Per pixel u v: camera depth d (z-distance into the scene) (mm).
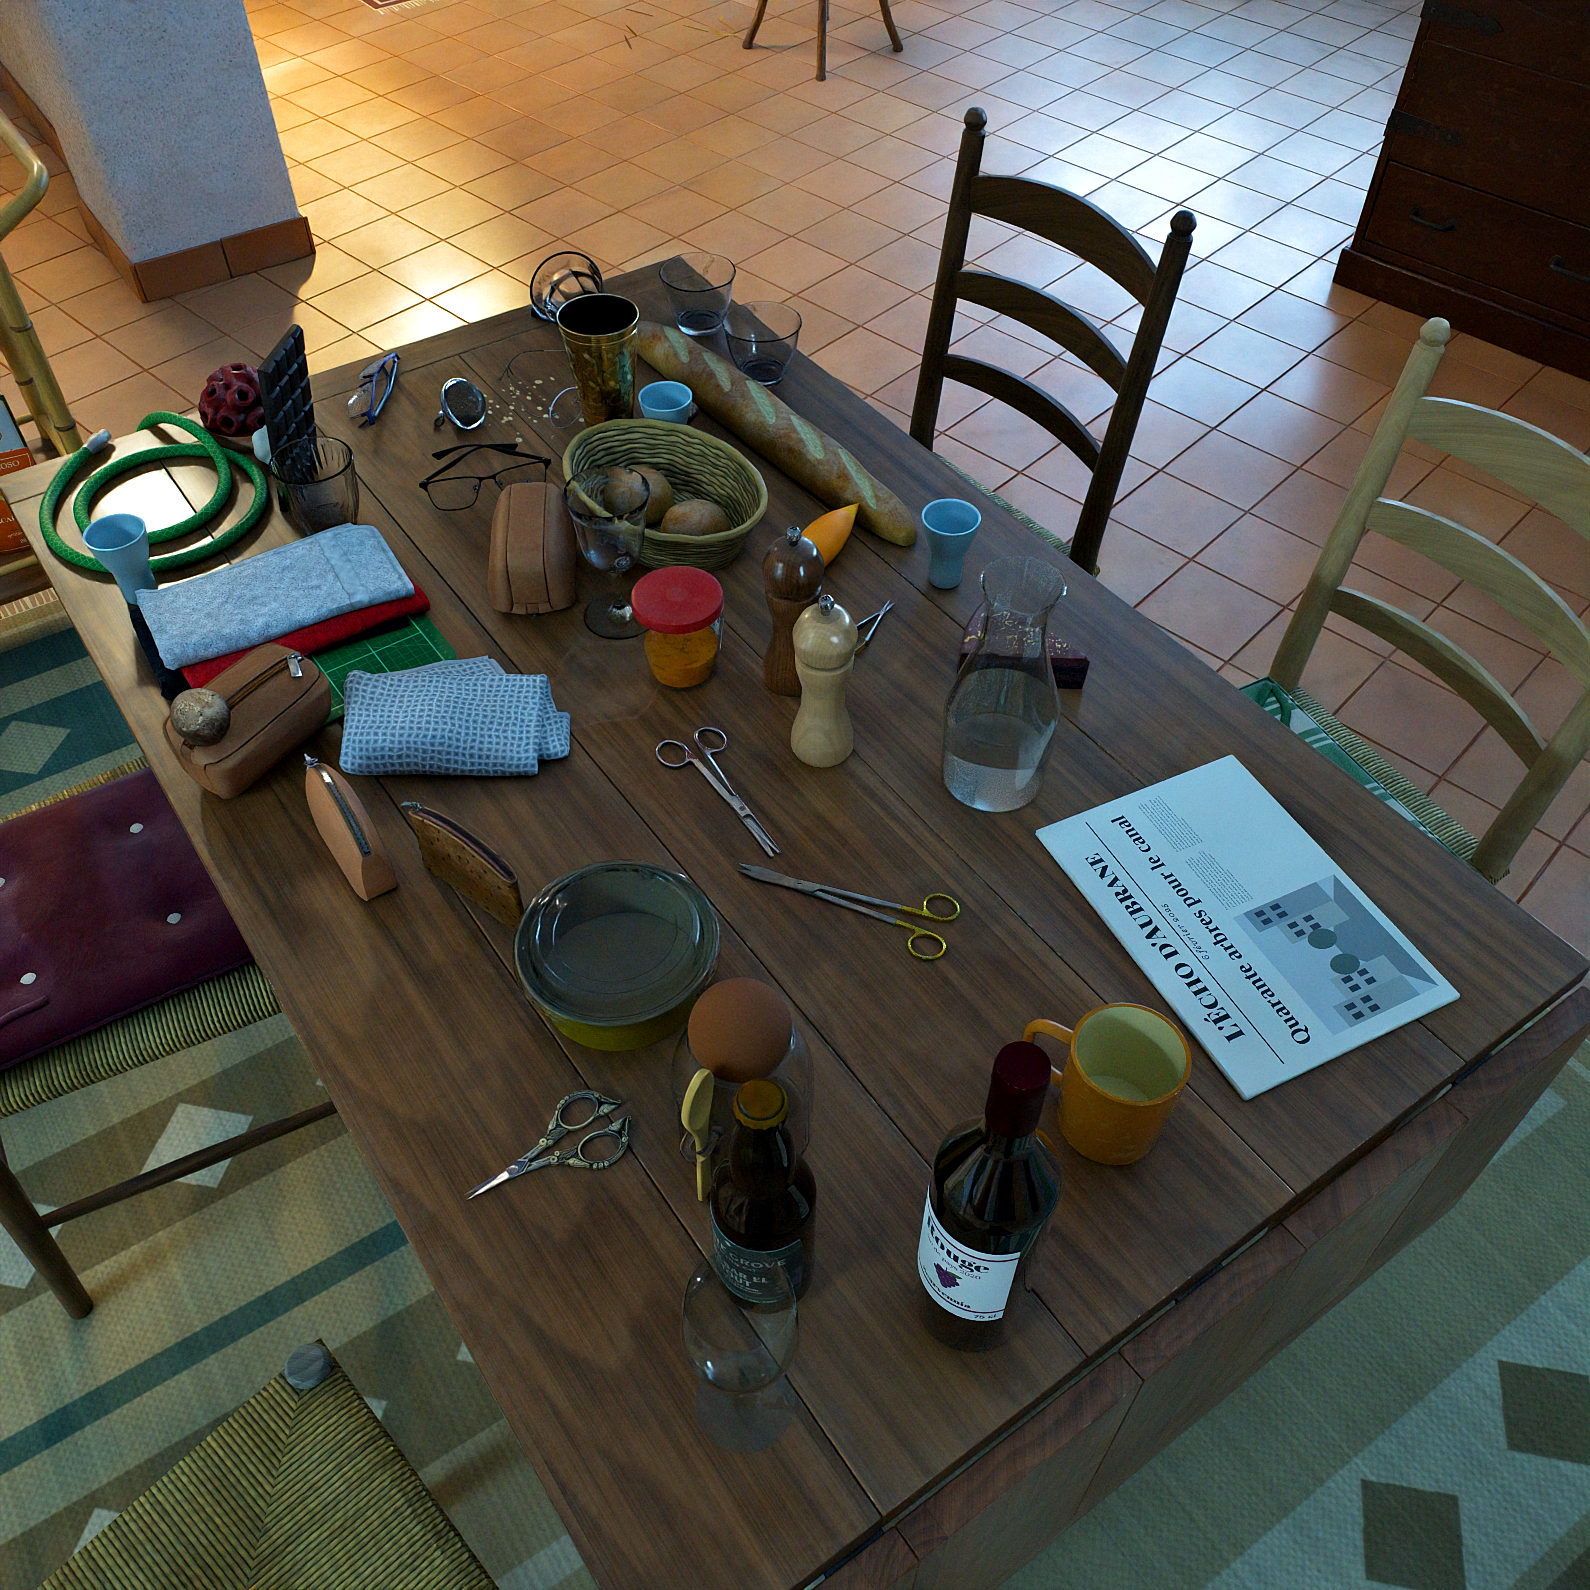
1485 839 1573
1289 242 3483
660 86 4072
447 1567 1116
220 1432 1185
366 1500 1149
